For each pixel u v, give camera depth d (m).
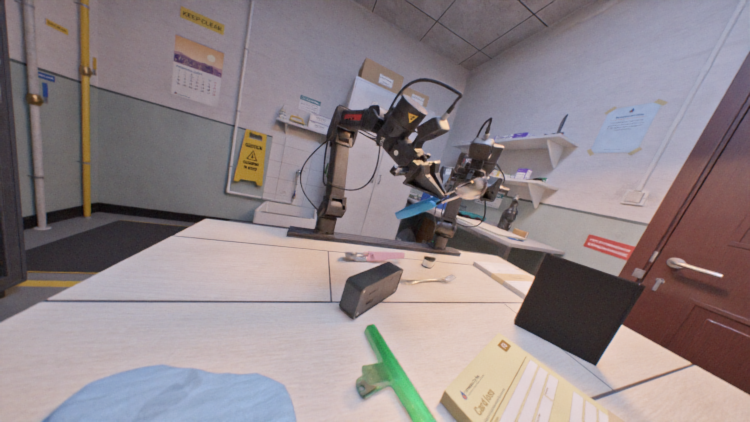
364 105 1.816
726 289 0.793
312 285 0.415
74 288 0.275
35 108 1.229
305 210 2.362
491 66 2.222
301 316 0.328
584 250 1.210
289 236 0.618
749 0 0.873
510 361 0.325
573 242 1.266
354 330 0.328
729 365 0.757
